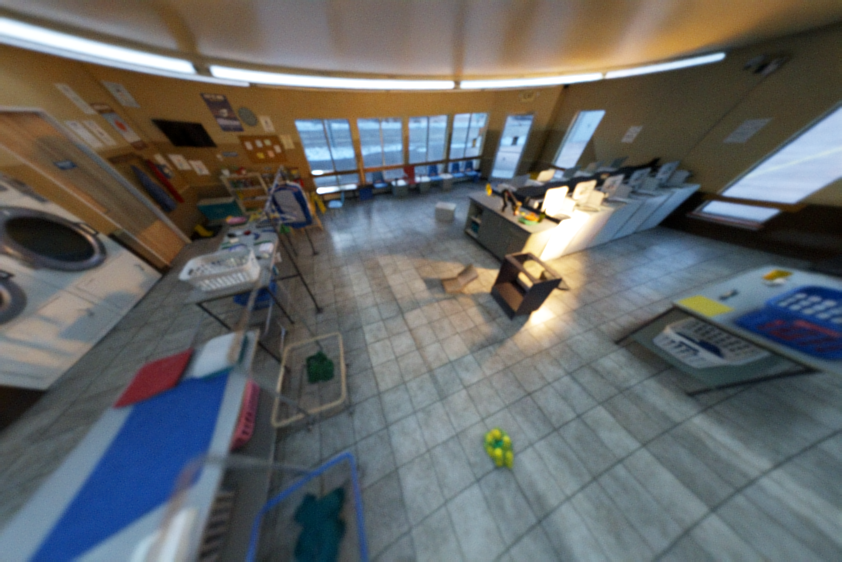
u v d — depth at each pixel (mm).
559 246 3822
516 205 3428
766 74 3913
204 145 4772
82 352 2678
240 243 3040
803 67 3749
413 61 1323
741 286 2317
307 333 2831
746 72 4033
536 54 1312
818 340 1773
